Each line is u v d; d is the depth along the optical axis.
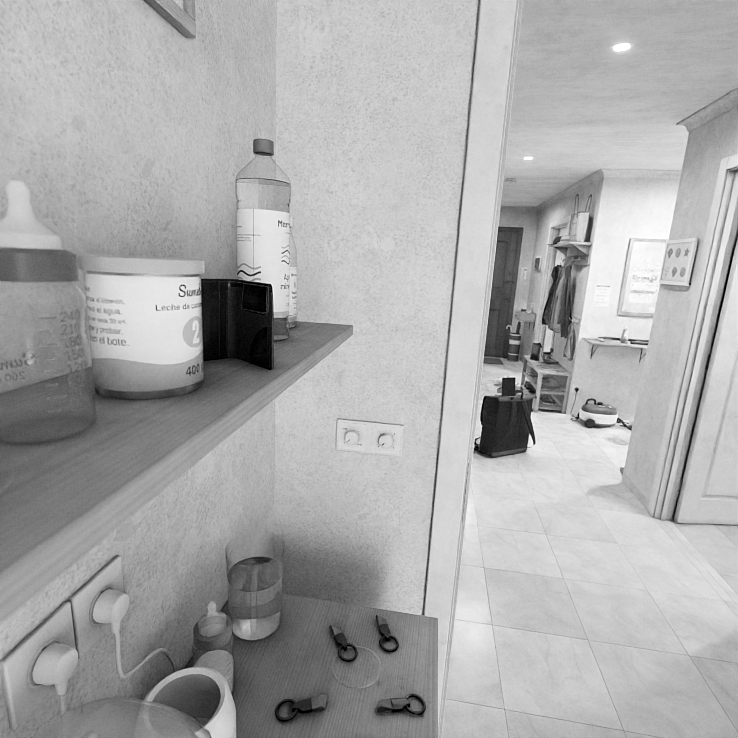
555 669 1.823
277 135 1.040
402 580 1.243
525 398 3.783
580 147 3.706
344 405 1.158
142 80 0.579
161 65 0.614
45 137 0.447
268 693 0.773
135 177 0.582
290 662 0.834
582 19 1.822
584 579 2.365
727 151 2.537
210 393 0.449
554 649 1.919
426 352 1.097
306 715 0.739
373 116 1.001
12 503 0.242
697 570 2.484
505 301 7.807
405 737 0.713
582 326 4.817
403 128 0.997
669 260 3.019
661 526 2.901
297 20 0.983
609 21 1.827
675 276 2.926
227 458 0.926
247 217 0.685
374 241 1.059
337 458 1.193
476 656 1.865
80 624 0.540
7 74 0.404
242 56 0.845
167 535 0.727
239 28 0.824
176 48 0.644
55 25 0.448
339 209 1.055
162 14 0.598
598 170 4.477
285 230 0.709
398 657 0.857
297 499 1.238
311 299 1.111
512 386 3.721
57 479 0.269
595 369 4.892
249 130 0.901
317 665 0.831
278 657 0.844
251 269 0.701
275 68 1.005
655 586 2.339
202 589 0.864
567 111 2.884
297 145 1.038
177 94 0.655
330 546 1.254
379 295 1.084
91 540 0.240
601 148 3.704
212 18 0.731
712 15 1.748
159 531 0.703
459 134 0.983
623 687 1.759
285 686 0.787
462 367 1.077
